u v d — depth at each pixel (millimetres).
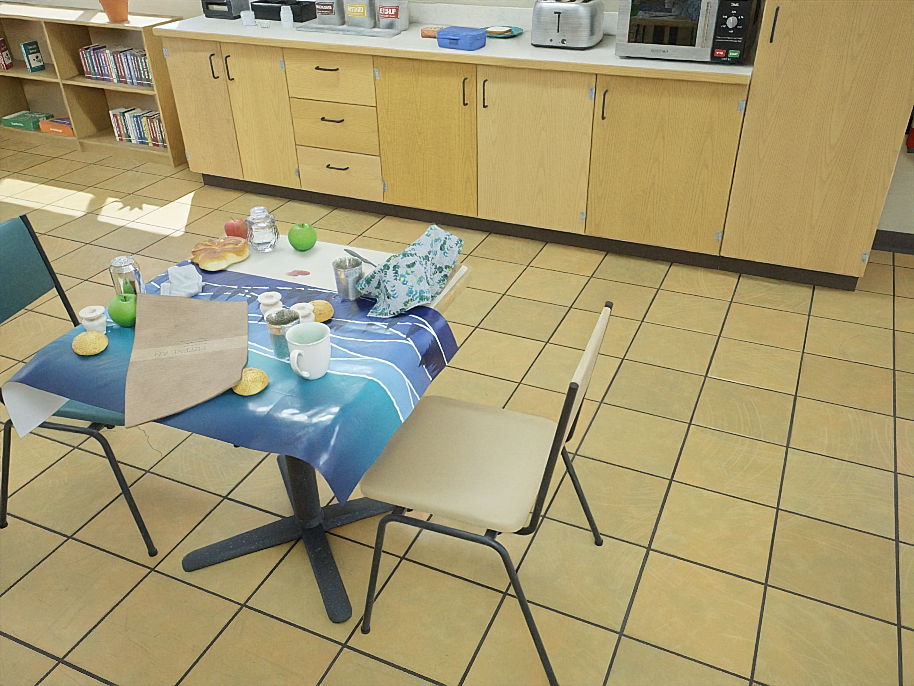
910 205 3658
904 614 2027
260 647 1978
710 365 3001
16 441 2701
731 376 2933
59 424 2096
